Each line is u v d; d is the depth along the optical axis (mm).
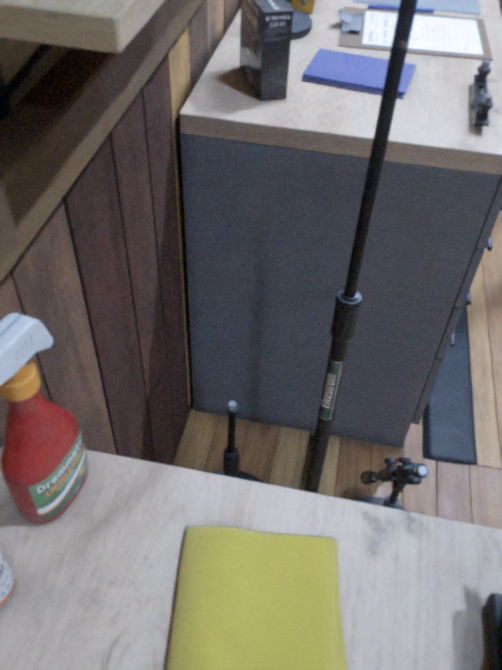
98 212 862
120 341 1046
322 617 560
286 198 1204
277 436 1696
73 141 642
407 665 540
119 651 539
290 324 1436
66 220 767
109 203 896
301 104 1163
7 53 591
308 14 1473
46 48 542
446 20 1465
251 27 1141
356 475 1615
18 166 546
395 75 620
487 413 1771
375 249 1247
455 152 1077
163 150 1105
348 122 1122
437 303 1313
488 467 1648
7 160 548
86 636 546
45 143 585
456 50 1348
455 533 625
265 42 1093
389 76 623
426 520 634
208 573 568
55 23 426
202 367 1603
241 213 1248
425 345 1402
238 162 1169
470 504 1571
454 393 1804
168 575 585
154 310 1218
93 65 685
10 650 537
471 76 1271
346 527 625
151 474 658
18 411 529
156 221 1132
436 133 1105
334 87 1216
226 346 1530
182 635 535
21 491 570
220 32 1388
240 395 1653
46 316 756
